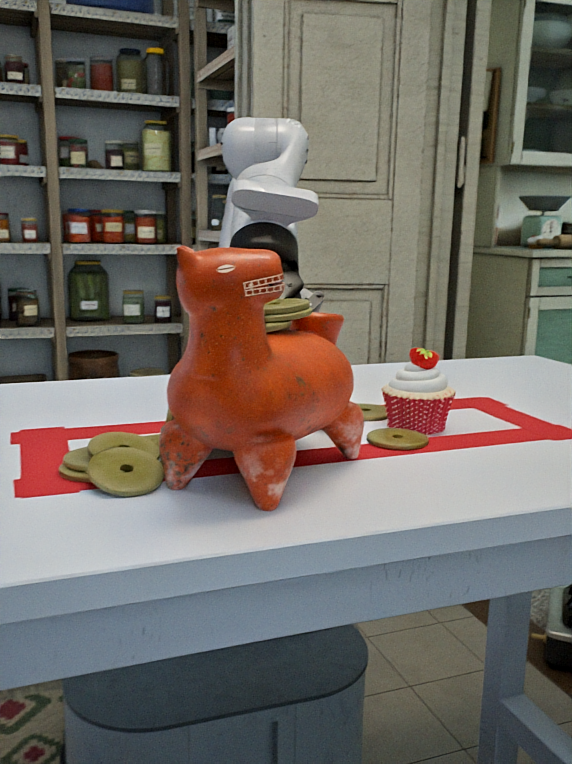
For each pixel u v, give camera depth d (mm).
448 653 1696
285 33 1810
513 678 1181
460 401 827
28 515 490
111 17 2720
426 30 1855
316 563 463
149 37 3038
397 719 1468
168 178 2907
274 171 831
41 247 2796
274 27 1801
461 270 2105
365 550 474
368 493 540
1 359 3140
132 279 3262
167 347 3380
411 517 498
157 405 785
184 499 522
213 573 440
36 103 2865
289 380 500
